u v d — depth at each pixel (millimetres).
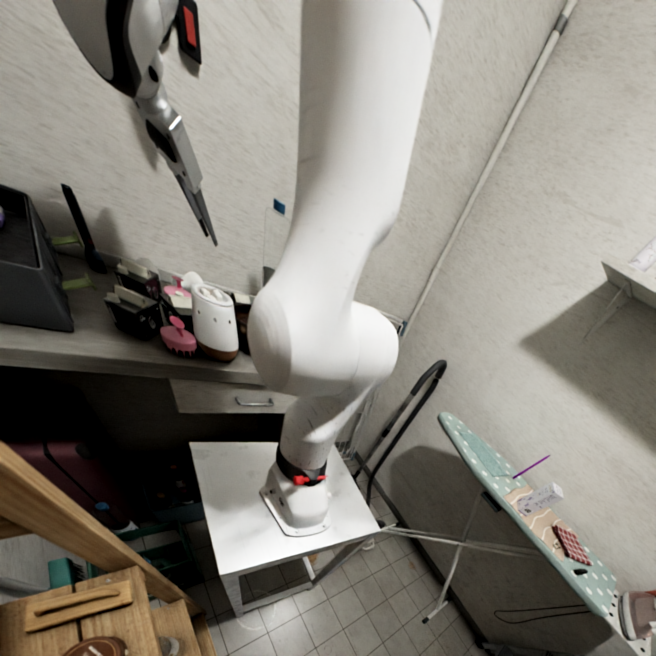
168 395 1050
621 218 702
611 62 645
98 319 545
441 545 1615
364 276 1018
